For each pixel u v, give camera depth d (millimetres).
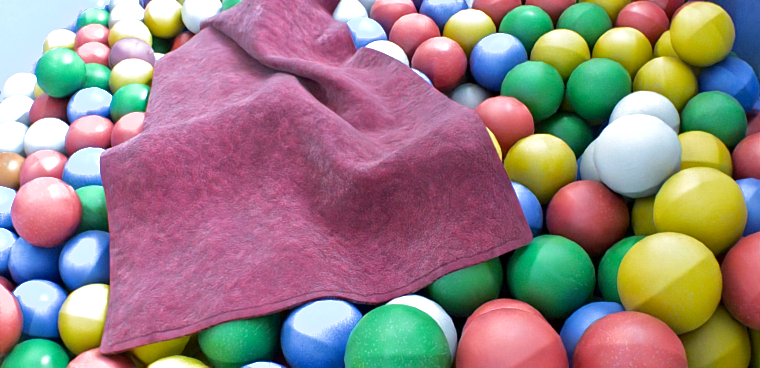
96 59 851
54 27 1021
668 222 407
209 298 463
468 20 720
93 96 748
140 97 730
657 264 358
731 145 538
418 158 479
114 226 528
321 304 446
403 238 495
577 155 643
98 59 853
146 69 794
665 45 639
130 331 455
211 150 543
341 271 483
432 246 470
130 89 732
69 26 1065
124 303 478
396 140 565
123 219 528
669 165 438
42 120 722
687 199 394
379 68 677
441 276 452
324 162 520
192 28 923
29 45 957
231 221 526
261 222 520
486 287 453
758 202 444
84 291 495
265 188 542
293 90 560
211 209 534
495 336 338
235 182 545
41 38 987
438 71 685
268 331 458
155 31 936
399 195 492
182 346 472
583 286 437
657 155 434
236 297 459
